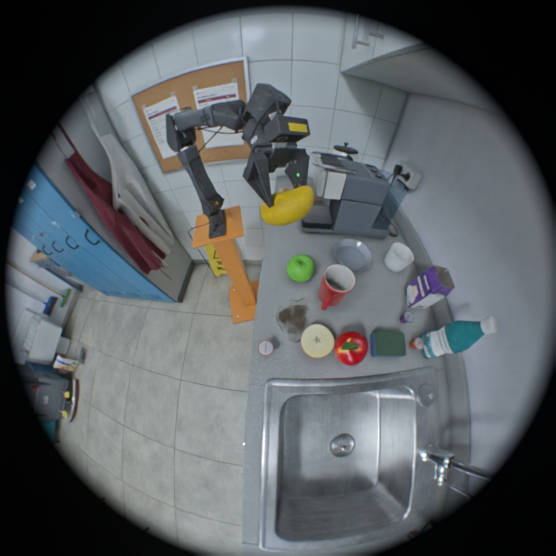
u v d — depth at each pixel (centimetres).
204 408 97.5
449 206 34.7
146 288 106.0
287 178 79.5
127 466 59.8
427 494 15.6
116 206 55.5
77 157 27.6
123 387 95.8
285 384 33.9
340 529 15.4
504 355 17.5
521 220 13.7
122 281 97.0
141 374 104.4
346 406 44.3
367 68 21.7
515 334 15.7
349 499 25.8
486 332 18.5
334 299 39.0
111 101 27.8
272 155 25.7
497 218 19.7
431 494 15.2
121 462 60.0
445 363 33.7
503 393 14.9
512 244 16.9
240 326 130.6
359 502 23.7
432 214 42.8
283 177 80.2
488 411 16.9
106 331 119.6
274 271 49.1
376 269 50.1
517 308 16.0
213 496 61.4
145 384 100.7
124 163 52.3
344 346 31.4
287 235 56.7
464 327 23.8
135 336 120.6
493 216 20.7
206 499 59.1
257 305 43.8
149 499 48.0
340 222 51.8
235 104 22.1
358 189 40.1
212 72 32.1
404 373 33.8
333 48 24.7
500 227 19.4
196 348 120.1
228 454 81.3
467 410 22.0
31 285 66.8
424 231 48.1
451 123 23.4
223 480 69.8
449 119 23.3
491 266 23.1
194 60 26.2
